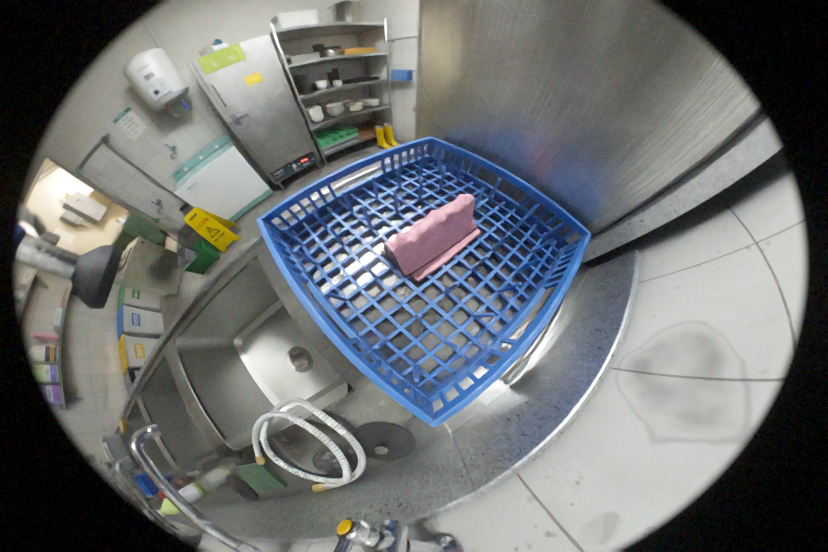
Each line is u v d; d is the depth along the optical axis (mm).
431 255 307
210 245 1166
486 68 154
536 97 157
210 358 311
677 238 106
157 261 822
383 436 191
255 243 348
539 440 91
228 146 852
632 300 150
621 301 167
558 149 215
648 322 107
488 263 318
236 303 382
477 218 381
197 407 153
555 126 182
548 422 109
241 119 657
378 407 223
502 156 326
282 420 311
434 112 330
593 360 140
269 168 1230
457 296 309
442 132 379
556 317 270
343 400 226
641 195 139
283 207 286
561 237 330
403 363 260
